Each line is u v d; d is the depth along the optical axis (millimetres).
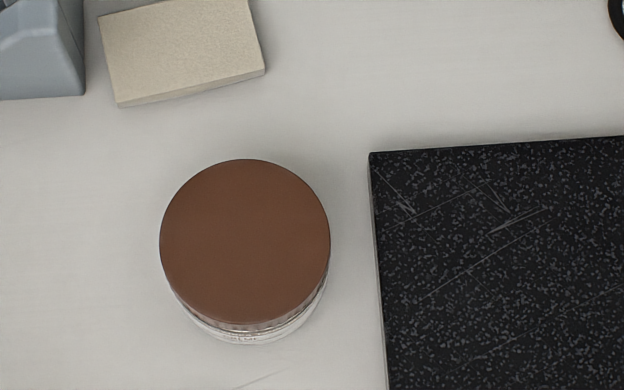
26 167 593
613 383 544
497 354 548
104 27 598
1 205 588
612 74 606
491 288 556
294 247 528
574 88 604
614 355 547
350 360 567
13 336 570
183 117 600
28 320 572
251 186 535
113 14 600
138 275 578
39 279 578
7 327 571
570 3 617
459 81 605
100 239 583
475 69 607
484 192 569
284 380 564
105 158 594
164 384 564
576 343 549
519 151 574
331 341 569
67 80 579
